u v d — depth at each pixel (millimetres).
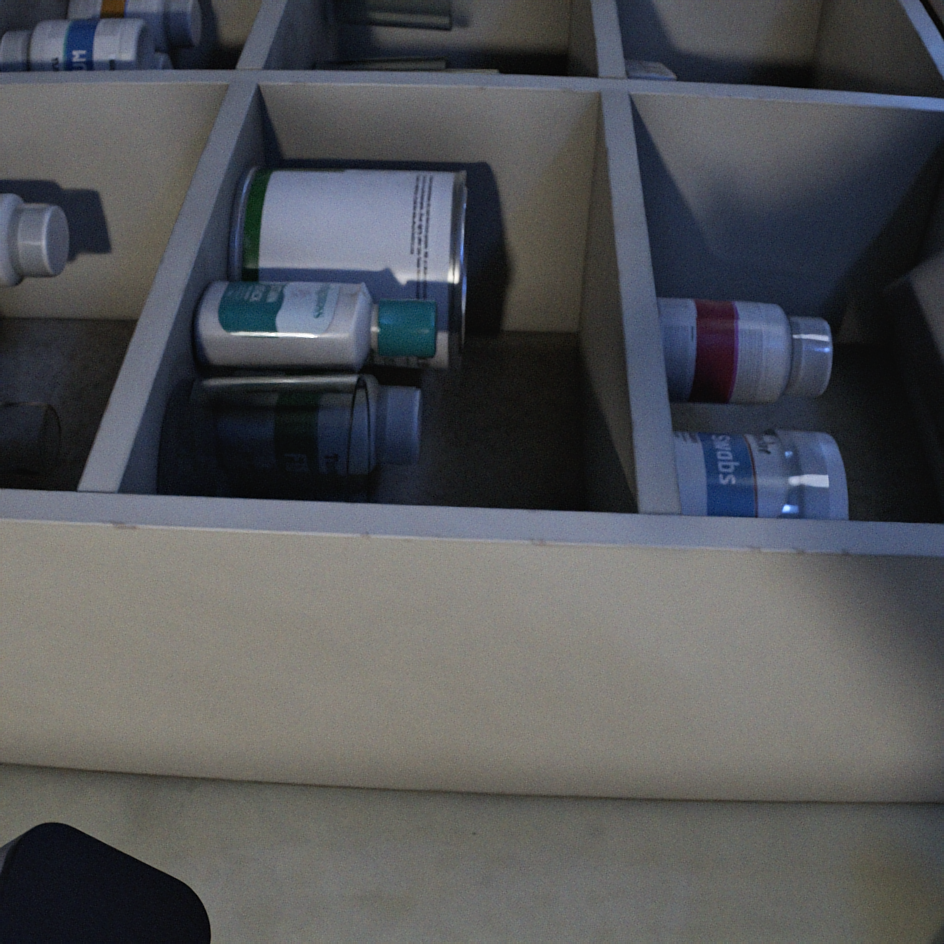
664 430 461
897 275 728
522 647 464
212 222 569
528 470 690
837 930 501
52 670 493
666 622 449
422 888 518
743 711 489
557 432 712
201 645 474
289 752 528
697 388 592
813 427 716
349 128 677
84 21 780
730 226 710
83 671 492
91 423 717
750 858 527
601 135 633
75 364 755
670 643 458
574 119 666
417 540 422
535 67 995
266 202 612
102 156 696
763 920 506
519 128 672
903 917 504
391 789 550
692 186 692
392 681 484
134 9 898
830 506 519
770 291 742
